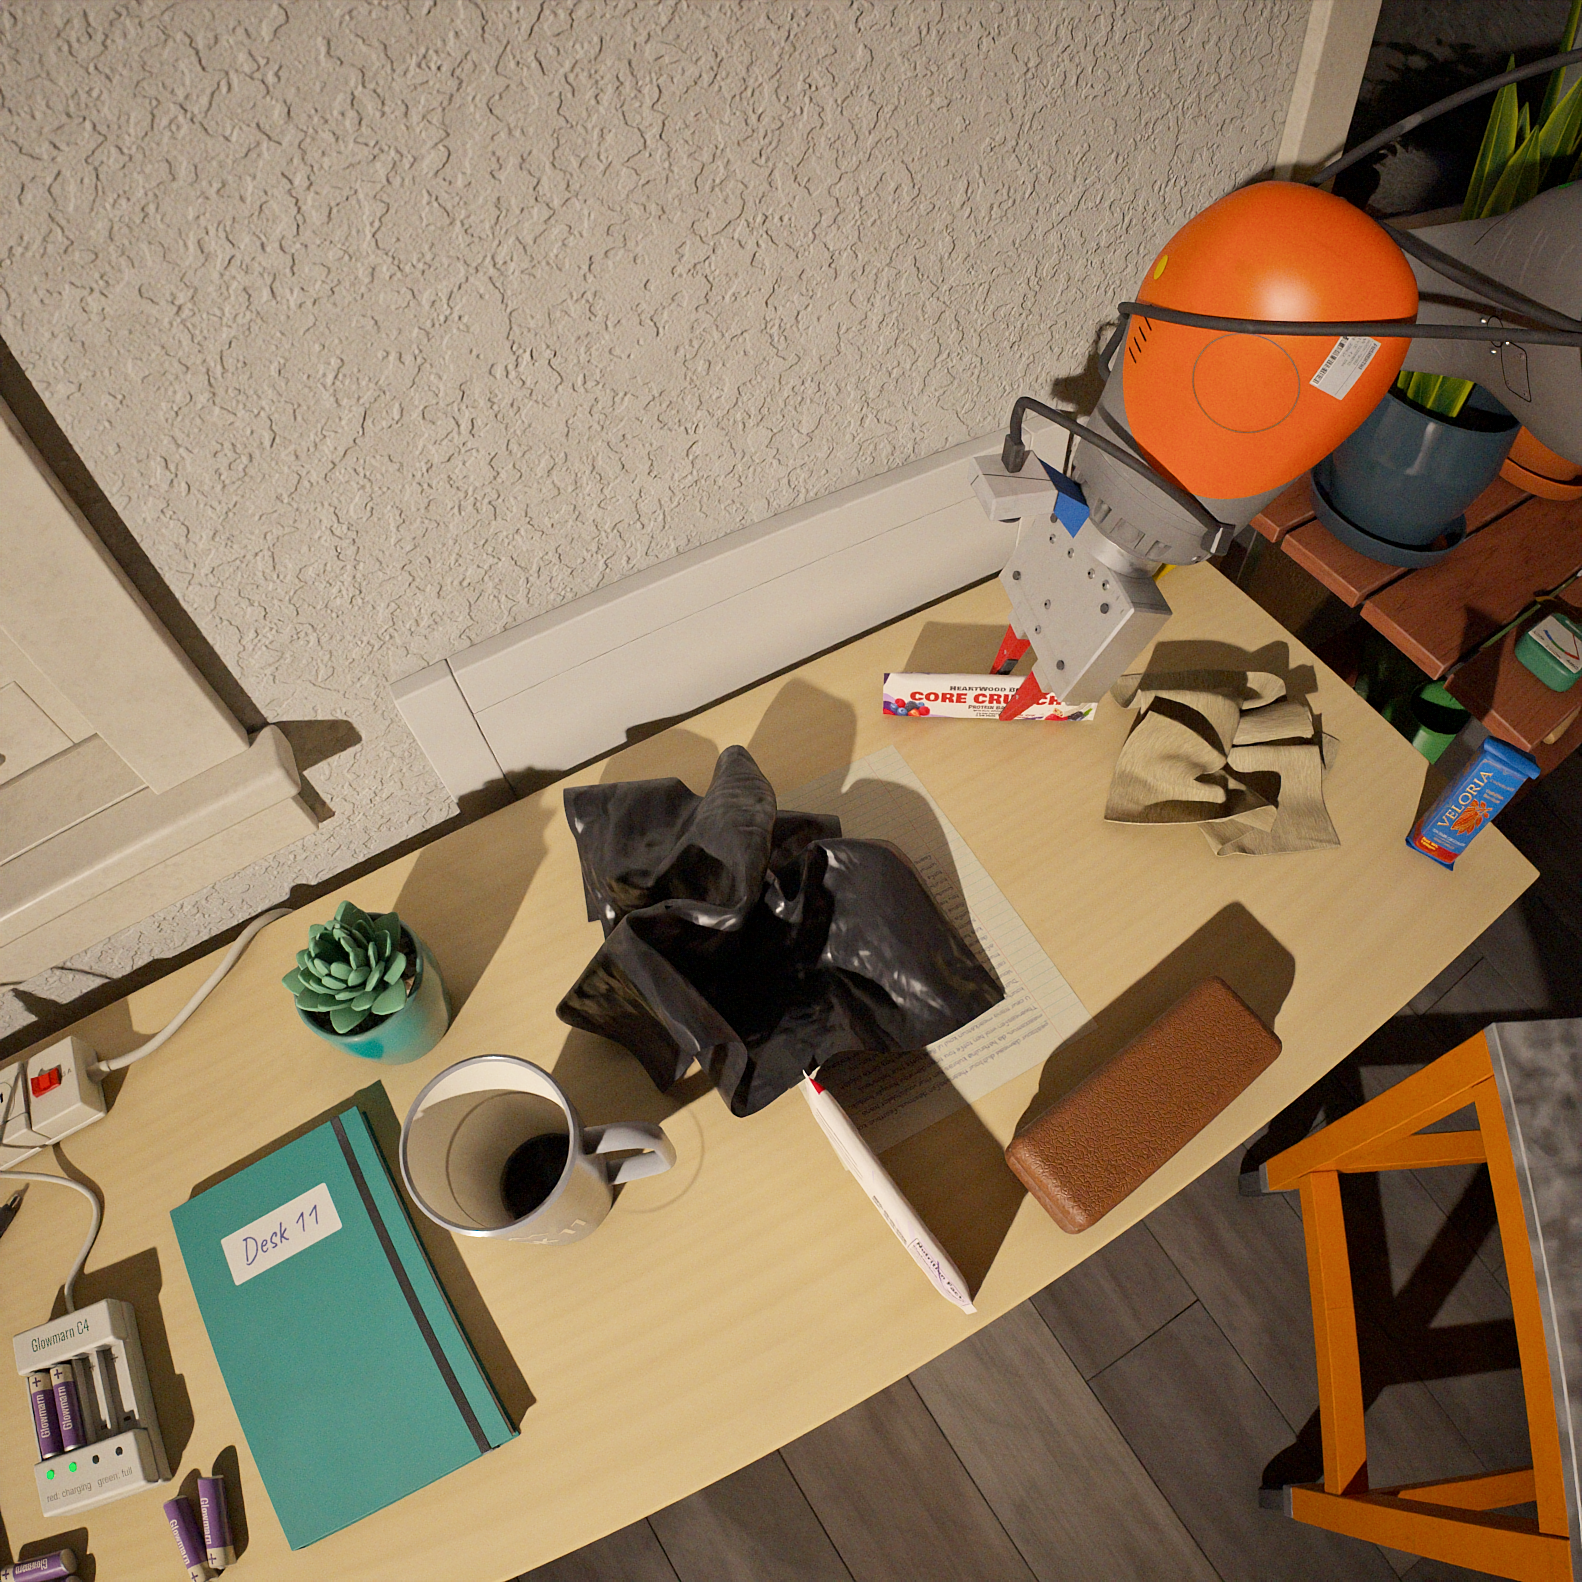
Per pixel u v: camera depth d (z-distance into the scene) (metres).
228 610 0.454
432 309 0.399
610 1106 0.513
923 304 0.539
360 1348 0.425
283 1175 0.481
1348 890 0.554
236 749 0.501
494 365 0.438
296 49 0.286
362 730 0.565
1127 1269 1.065
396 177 0.345
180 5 0.252
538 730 0.624
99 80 0.255
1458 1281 0.993
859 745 0.647
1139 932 0.551
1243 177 0.574
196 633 0.453
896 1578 0.876
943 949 0.535
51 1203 0.481
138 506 0.387
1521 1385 0.900
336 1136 0.494
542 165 0.373
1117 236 0.567
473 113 0.341
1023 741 0.640
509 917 0.587
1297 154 0.556
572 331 0.445
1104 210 0.544
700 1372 0.427
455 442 0.458
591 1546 0.913
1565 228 0.284
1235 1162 1.127
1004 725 0.649
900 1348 0.428
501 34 0.320
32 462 0.330
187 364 0.355
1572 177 0.446
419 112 0.329
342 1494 0.381
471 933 0.582
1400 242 0.338
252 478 0.411
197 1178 0.492
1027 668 0.677
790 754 0.647
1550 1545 0.435
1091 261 0.574
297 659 0.501
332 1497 0.379
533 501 0.511
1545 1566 0.432
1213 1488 0.897
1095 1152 0.442
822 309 0.509
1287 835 0.579
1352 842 0.574
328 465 0.429
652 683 0.648
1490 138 0.470
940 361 0.581
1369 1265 1.025
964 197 0.492
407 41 0.305
